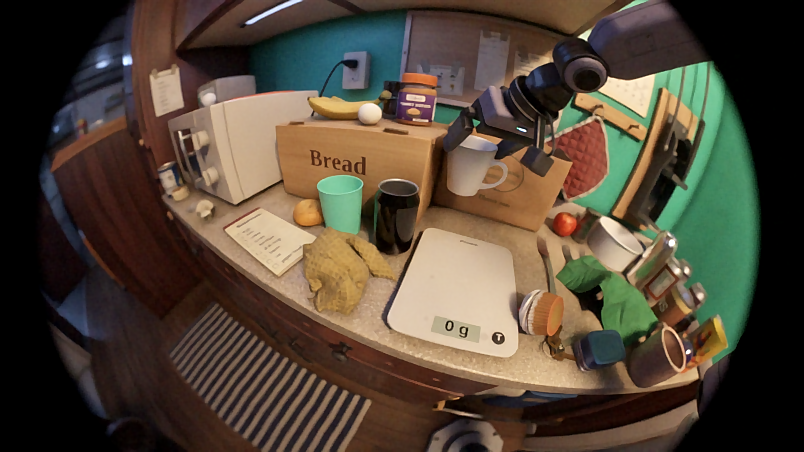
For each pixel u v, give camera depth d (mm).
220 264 421
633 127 250
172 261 858
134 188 524
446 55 372
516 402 590
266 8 229
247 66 537
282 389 709
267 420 555
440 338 211
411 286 270
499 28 281
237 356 780
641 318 181
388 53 418
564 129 355
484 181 418
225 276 498
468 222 441
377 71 460
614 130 301
